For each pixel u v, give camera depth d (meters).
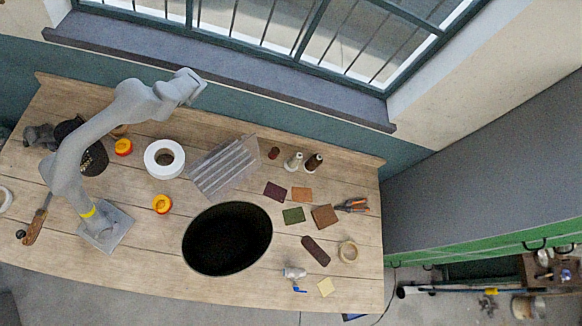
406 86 0.972
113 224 0.835
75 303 1.334
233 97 1.001
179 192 0.991
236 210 0.823
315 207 1.155
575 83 0.644
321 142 1.219
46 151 0.875
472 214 0.944
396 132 1.100
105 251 0.810
